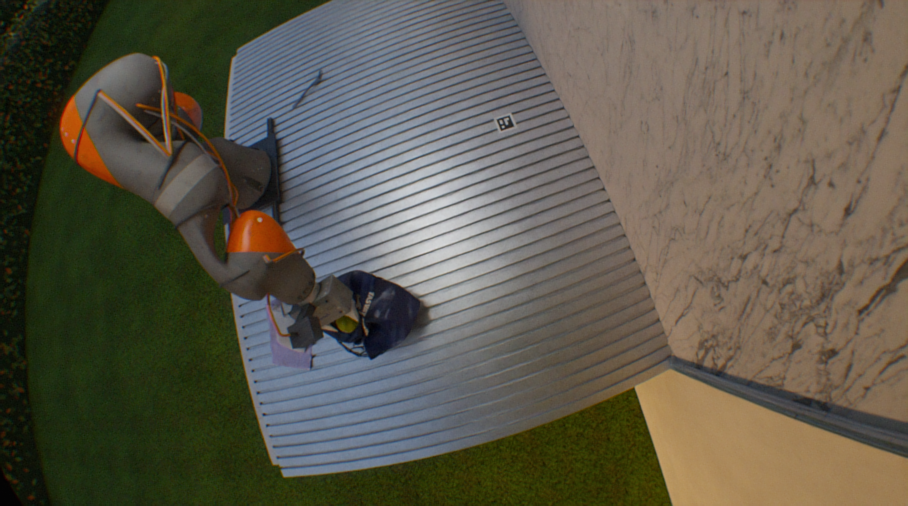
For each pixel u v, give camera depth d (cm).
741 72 32.3
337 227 95.2
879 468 19.4
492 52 109.9
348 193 98.2
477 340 83.2
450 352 82.7
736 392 48.1
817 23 19.8
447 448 74.9
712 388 67.1
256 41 126.1
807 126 25.5
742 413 54.8
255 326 87.6
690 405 81.5
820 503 29.2
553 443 133.8
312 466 74.0
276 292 54.0
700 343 61.7
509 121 101.1
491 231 92.8
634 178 72.5
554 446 133.3
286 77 115.9
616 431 132.8
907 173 15.4
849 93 19.3
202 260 43.5
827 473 29.0
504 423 76.2
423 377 81.1
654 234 71.3
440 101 105.3
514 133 99.9
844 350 24.8
